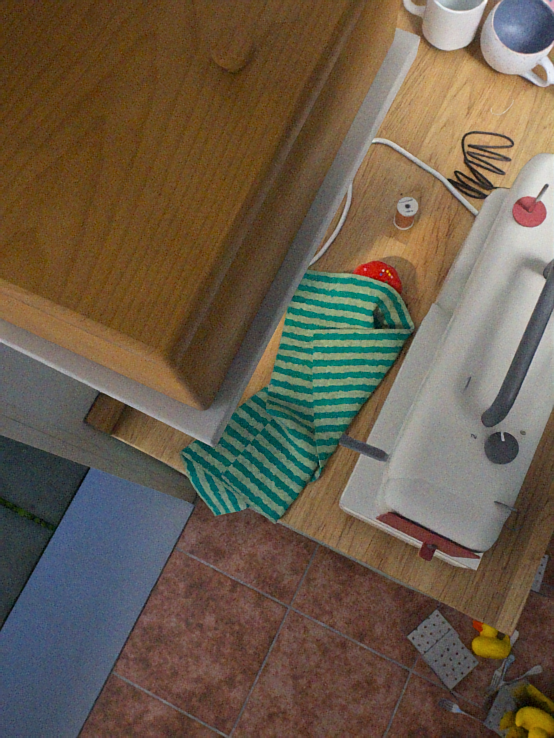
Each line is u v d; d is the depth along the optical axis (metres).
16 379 0.649
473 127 0.996
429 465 0.590
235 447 0.884
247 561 1.720
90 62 0.342
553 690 1.622
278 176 0.347
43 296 0.311
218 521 1.748
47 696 1.653
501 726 1.570
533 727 1.543
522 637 1.653
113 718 1.639
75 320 0.310
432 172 0.973
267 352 0.920
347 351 0.907
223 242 0.315
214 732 1.624
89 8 0.350
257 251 0.370
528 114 0.998
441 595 0.835
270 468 0.875
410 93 1.014
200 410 0.419
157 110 0.334
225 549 1.729
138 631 1.687
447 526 0.582
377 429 0.802
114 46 0.344
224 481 0.874
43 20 0.349
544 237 0.640
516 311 0.622
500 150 0.985
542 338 0.615
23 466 1.802
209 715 1.633
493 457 0.580
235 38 0.326
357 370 0.897
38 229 0.320
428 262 0.945
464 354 0.615
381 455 0.709
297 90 0.334
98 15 0.349
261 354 0.445
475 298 0.632
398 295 0.898
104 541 1.741
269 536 1.734
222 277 0.327
